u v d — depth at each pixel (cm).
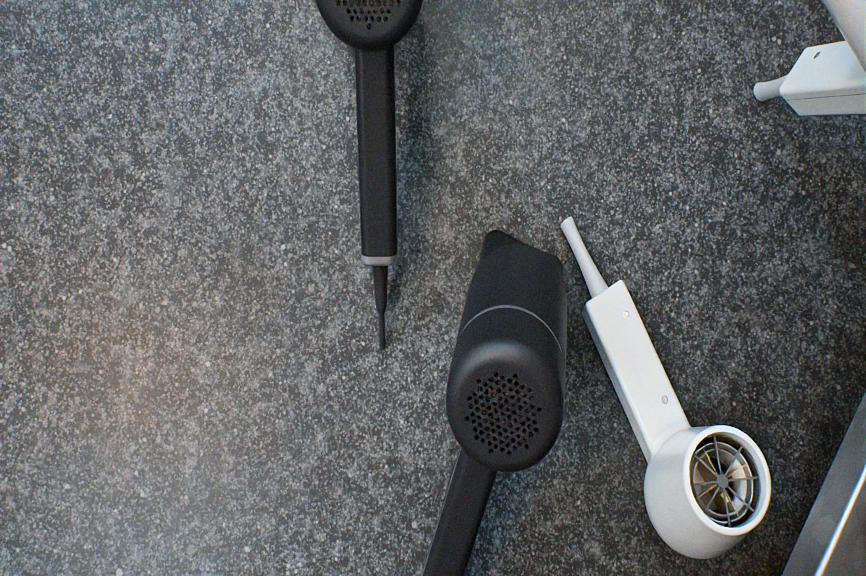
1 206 71.7
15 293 71.0
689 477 61.0
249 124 72.7
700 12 74.2
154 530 69.5
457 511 60.3
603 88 73.5
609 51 73.8
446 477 70.3
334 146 72.6
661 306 71.9
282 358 70.9
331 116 72.9
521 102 73.3
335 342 71.1
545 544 70.0
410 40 73.6
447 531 61.0
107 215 71.8
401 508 70.0
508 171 72.7
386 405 70.7
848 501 45.1
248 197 72.1
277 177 72.3
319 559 69.5
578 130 73.1
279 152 72.5
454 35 73.7
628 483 70.5
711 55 73.9
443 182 72.5
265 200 72.1
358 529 69.8
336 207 72.2
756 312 72.0
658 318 71.8
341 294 71.5
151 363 70.7
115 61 72.9
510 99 73.3
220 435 70.3
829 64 63.0
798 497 70.7
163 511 69.7
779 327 71.9
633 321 68.7
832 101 62.5
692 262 72.3
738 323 71.9
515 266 59.6
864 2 50.6
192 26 73.3
